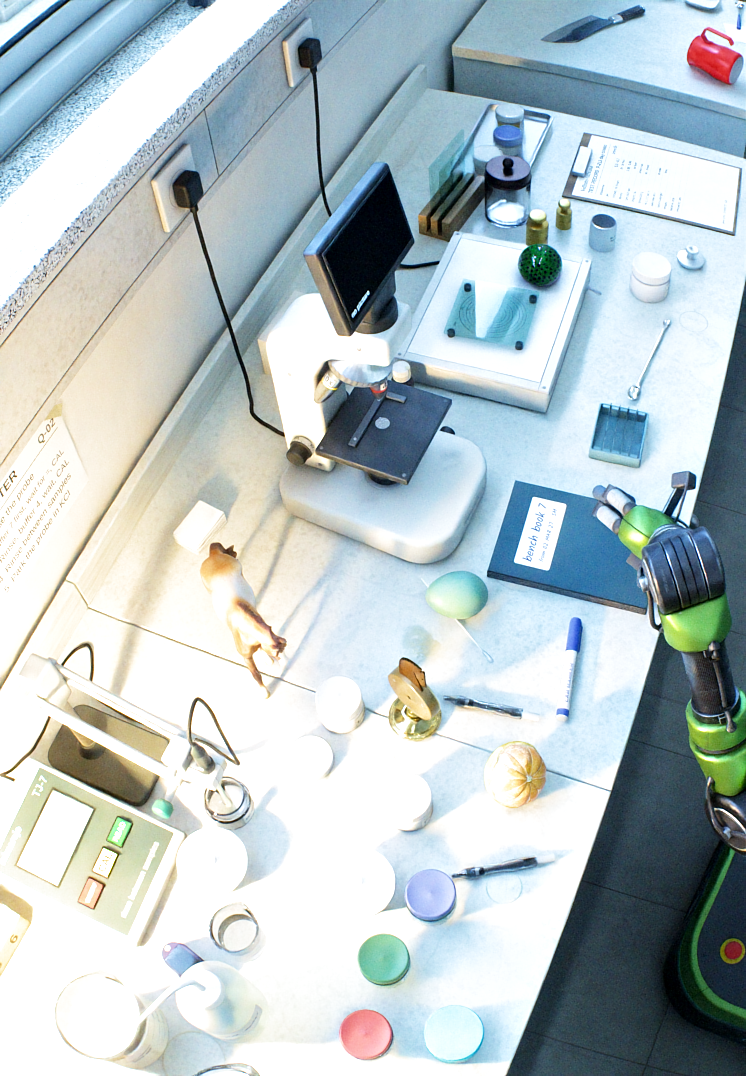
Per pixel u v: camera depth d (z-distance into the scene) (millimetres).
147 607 1336
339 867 1092
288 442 1343
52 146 1013
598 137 1827
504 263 1566
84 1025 961
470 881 1108
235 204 1466
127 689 1272
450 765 1187
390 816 1124
